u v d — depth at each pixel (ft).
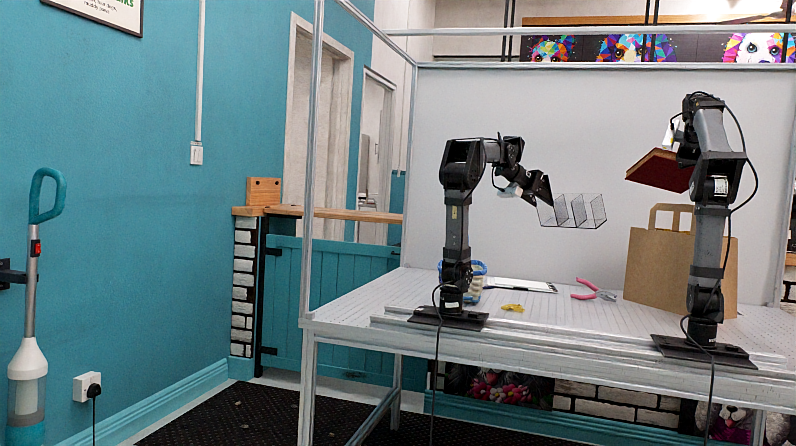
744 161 4.101
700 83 6.855
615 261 7.255
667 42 20.290
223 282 9.545
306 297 4.863
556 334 4.738
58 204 5.341
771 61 19.412
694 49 20.058
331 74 14.200
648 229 6.435
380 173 18.510
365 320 4.957
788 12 12.805
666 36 20.287
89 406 6.923
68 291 6.478
